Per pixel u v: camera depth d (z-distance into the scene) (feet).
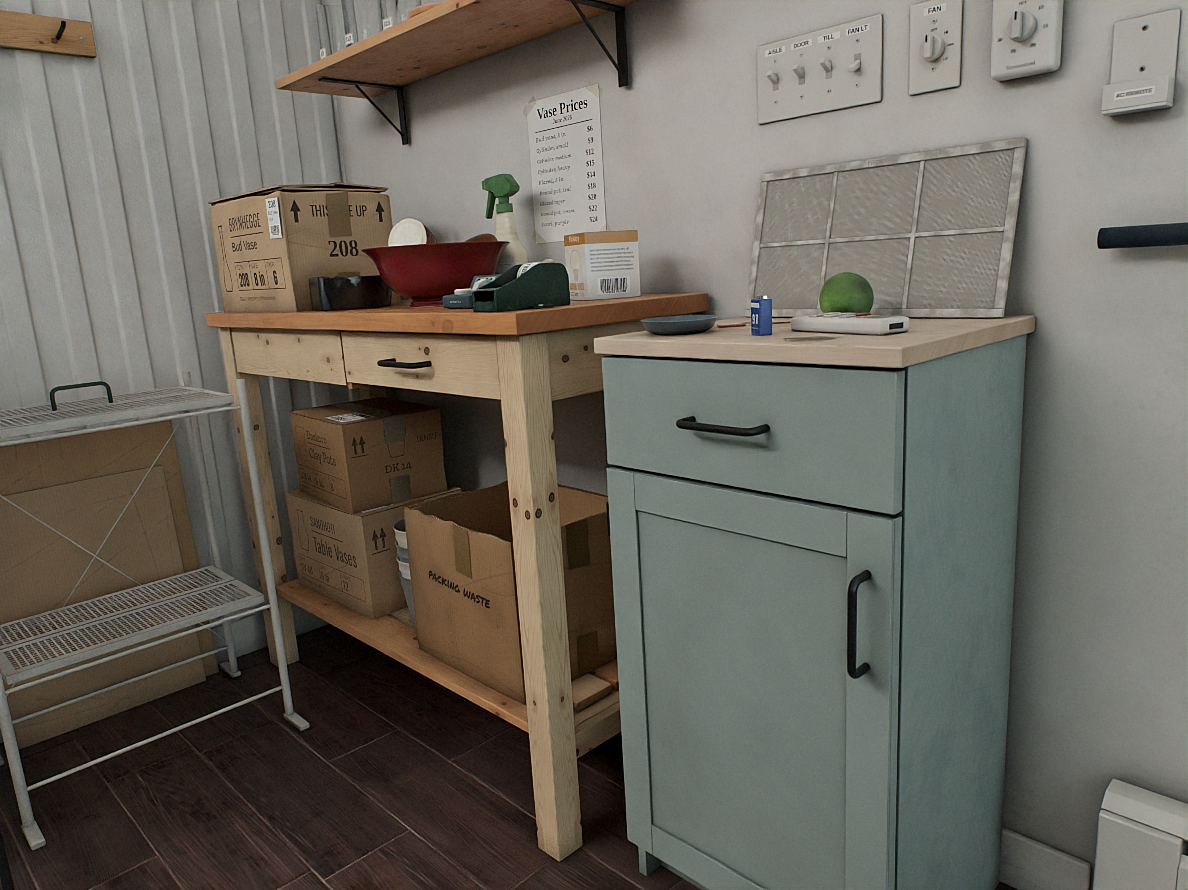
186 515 6.706
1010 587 3.784
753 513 3.288
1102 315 3.402
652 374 3.545
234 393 6.496
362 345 4.967
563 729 4.383
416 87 6.411
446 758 5.509
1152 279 3.257
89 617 5.679
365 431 5.903
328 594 6.468
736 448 3.300
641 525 3.776
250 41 6.728
